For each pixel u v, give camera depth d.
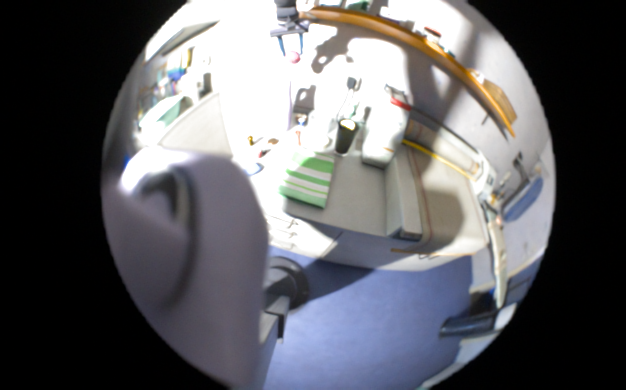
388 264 0.877
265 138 0.633
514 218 0.586
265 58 0.574
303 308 0.826
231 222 0.079
